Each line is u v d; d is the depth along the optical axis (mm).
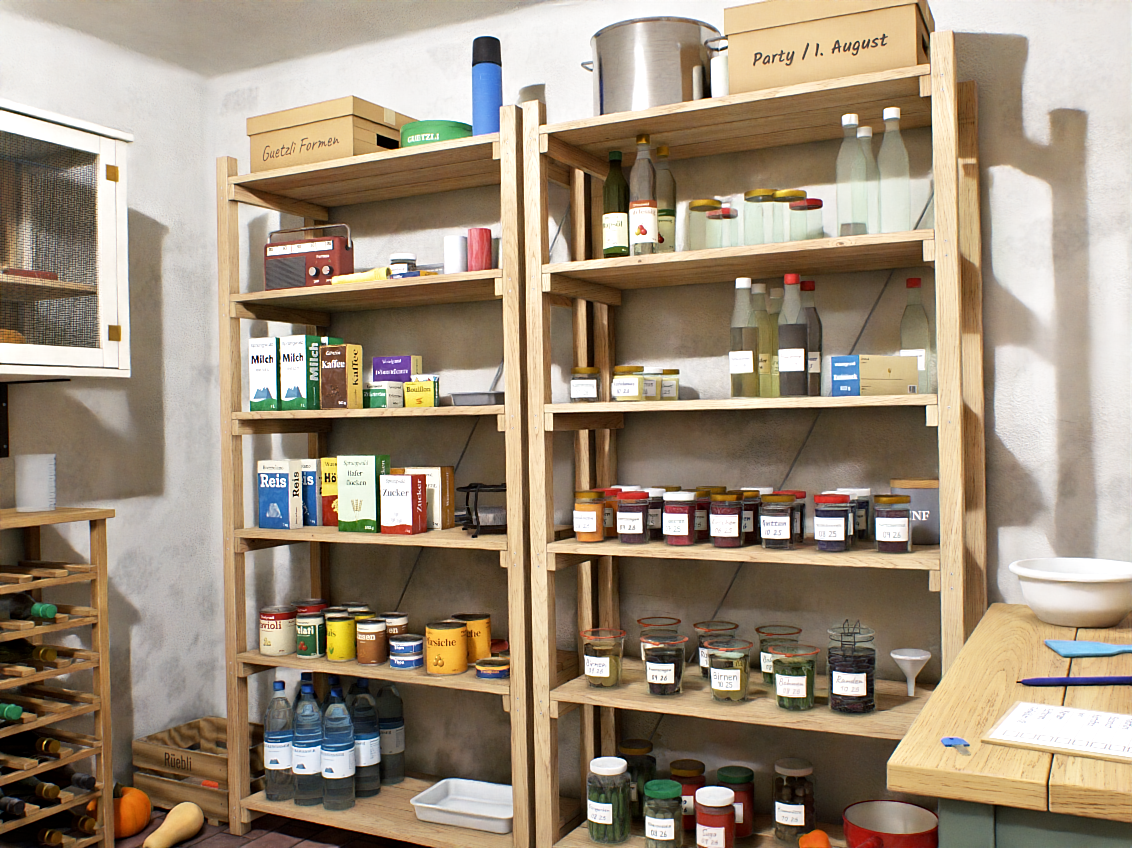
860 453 2532
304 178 2849
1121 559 2277
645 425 2783
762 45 2250
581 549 2415
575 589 2883
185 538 3375
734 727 2677
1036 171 2344
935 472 2451
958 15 2410
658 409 2325
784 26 2230
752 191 2377
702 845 2339
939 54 2046
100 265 2628
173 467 3339
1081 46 2296
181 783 3040
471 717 3044
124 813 2877
